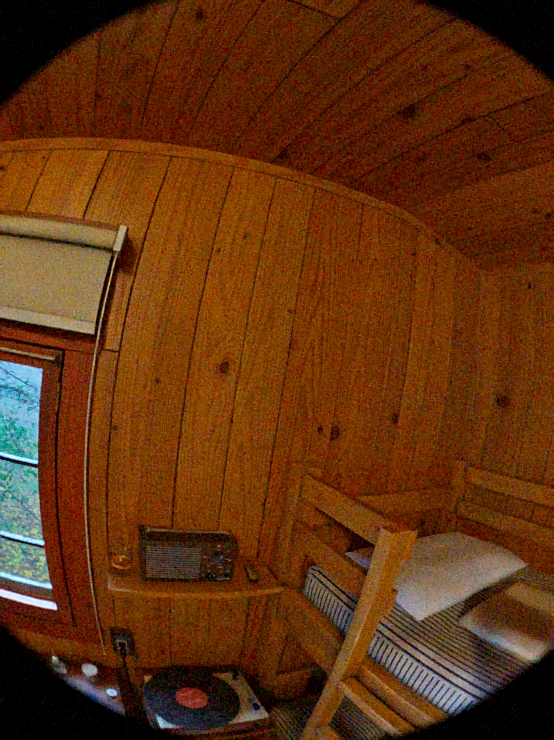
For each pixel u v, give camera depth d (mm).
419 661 501
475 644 512
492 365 1345
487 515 1166
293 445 1028
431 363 1279
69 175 697
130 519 817
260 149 865
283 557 957
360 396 1129
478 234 1156
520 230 1002
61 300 651
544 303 1126
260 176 945
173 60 463
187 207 858
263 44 439
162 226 832
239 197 921
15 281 592
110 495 793
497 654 450
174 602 865
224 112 679
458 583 727
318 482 897
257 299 961
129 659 776
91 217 743
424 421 1276
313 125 732
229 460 941
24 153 614
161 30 363
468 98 505
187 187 853
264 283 968
